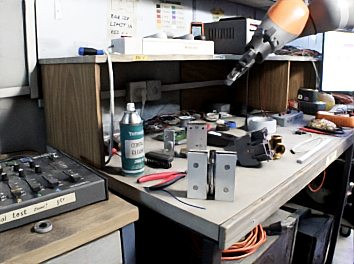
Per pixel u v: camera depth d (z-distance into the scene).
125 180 0.742
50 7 0.973
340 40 1.677
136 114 0.744
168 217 0.634
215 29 1.341
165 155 0.827
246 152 0.813
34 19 0.950
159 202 0.646
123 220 0.584
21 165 0.701
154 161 0.859
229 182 0.616
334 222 1.476
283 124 1.275
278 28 0.894
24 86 0.952
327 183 1.875
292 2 0.900
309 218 1.393
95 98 0.763
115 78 1.227
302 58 1.614
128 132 0.734
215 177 0.641
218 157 0.609
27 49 0.940
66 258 0.507
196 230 0.581
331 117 1.317
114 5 1.152
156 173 0.750
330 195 1.858
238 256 0.844
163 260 0.982
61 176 0.637
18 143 0.983
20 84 0.957
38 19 0.952
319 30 0.975
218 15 1.617
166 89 1.417
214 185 0.648
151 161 0.845
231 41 1.288
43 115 1.034
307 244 1.266
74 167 0.691
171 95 1.471
